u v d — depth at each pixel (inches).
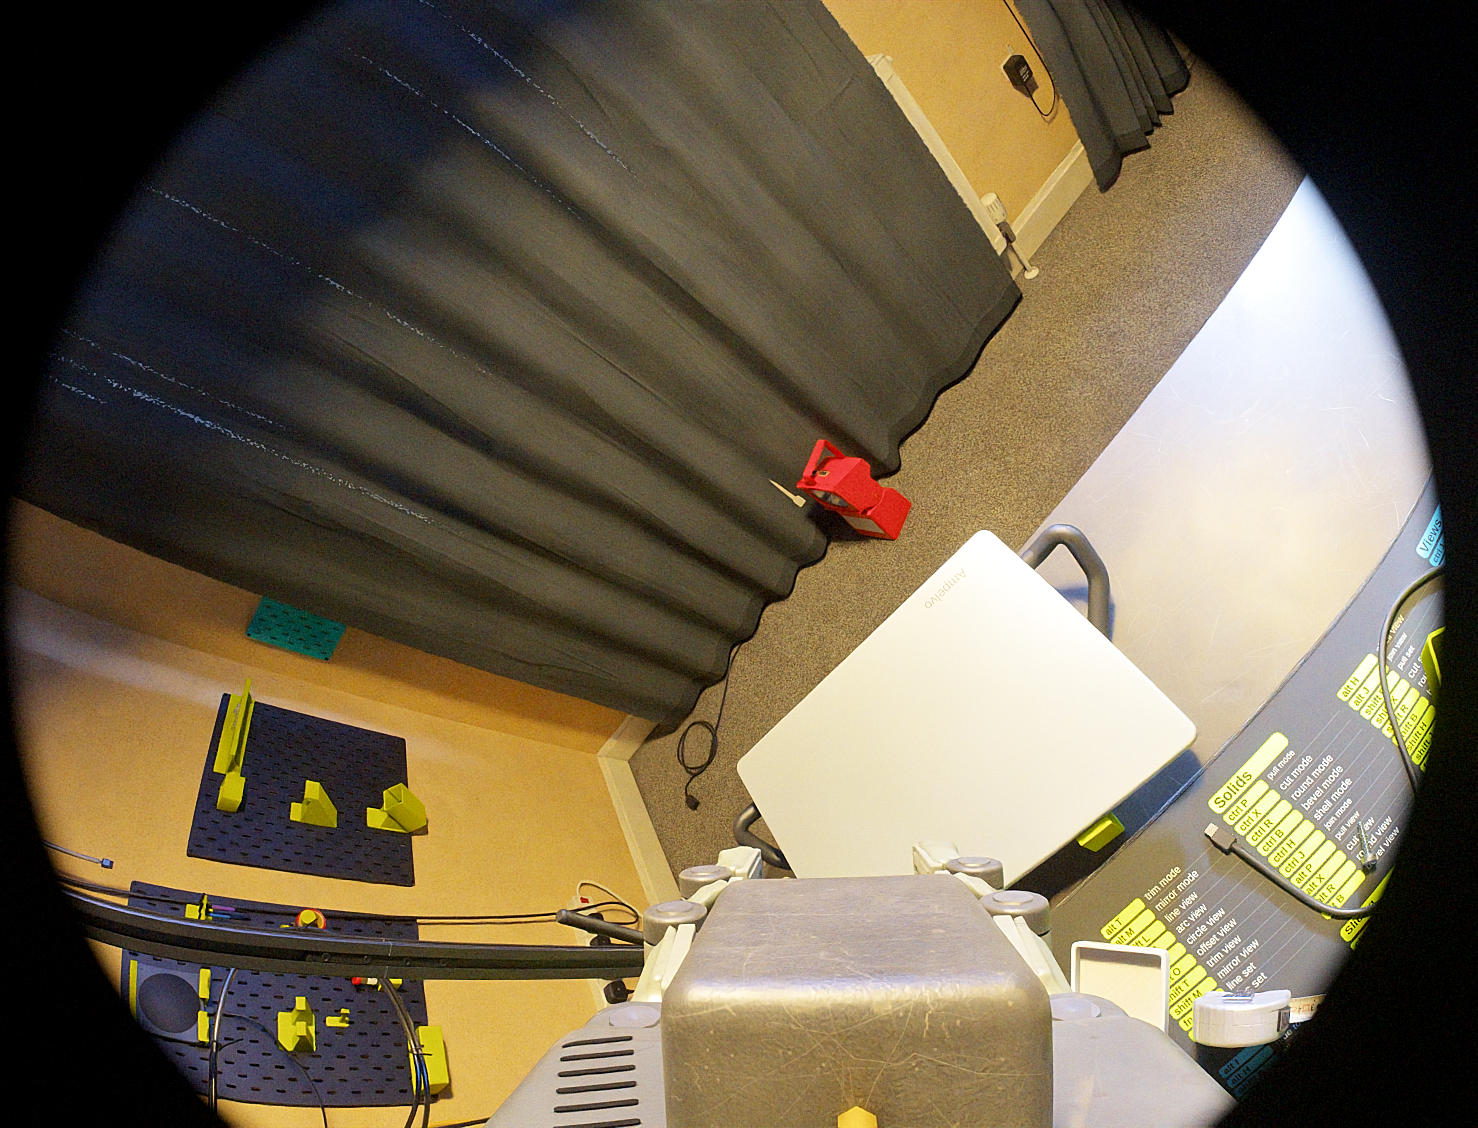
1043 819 18.51
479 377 47.22
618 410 51.76
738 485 61.19
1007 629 20.59
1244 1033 12.31
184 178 31.41
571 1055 2.90
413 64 33.21
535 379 48.25
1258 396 19.50
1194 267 51.60
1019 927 4.54
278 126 32.85
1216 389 20.66
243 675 54.83
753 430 59.93
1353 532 16.25
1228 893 15.67
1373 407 16.50
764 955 2.14
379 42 31.67
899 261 55.12
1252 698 17.07
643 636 67.26
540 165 39.58
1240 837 15.97
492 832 60.34
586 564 60.07
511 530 54.73
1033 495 56.47
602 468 55.10
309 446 44.70
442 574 54.27
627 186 43.63
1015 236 61.22
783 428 61.43
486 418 48.24
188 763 44.27
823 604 69.90
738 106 42.63
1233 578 18.51
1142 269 55.46
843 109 46.18
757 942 2.27
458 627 58.22
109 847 34.90
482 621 59.24
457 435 49.37
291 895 42.07
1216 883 15.98
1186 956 15.81
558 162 39.66
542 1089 2.61
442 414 47.06
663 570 64.76
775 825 24.37
